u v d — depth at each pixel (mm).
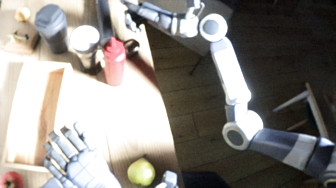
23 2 650
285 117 1669
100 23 633
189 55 1670
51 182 470
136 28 535
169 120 1434
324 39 2309
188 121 1461
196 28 481
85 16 682
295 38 2119
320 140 415
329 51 2240
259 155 1484
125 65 645
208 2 964
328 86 1252
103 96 593
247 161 1445
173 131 1411
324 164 380
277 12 2219
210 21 464
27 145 482
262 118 1609
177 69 1596
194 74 1613
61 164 294
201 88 1581
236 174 1392
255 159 1465
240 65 1755
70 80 579
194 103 1522
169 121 1431
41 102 533
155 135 586
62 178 288
